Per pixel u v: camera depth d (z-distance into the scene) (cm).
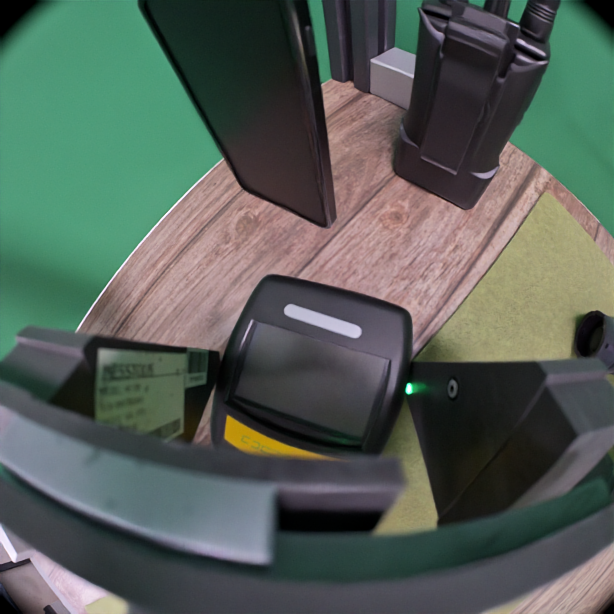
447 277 15.7
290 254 17.2
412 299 15.7
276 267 17.1
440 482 8.2
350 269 16.6
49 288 14.1
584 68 7.1
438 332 14.8
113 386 5.4
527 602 9.6
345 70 18.9
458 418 7.9
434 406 9.7
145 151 14.2
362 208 17.3
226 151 14.4
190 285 17.7
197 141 16.7
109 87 9.3
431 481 8.9
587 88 8.1
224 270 17.6
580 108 9.8
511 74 6.8
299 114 8.9
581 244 14.5
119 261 18.3
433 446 9.3
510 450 5.2
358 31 14.0
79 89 8.1
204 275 17.7
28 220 10.3
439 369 9.7
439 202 16.8
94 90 8.8
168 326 17.3
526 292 14.6
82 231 14.1
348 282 16.4
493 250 15.7
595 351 11.0
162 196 17.8
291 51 6.1
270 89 8.2
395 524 12.9
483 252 15.8
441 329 14.9
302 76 6.9
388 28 14.4
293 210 17.3
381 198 17.3
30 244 11.3
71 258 14.5
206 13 5.3
